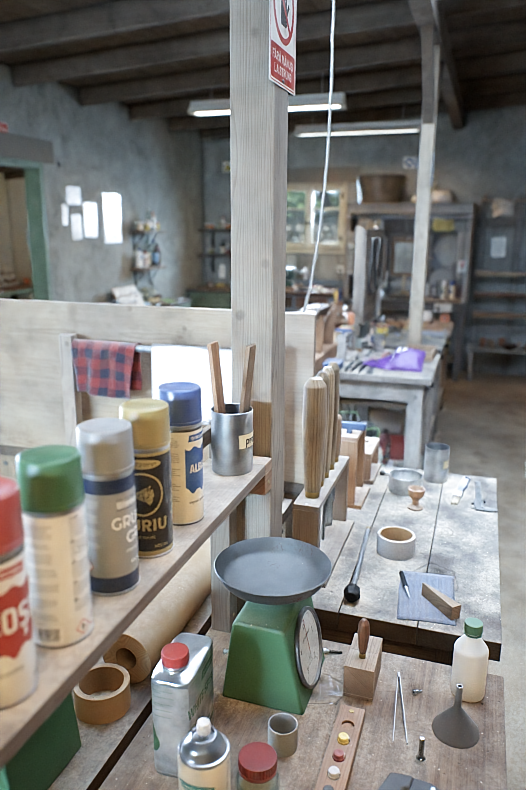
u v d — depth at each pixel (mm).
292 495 2047
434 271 7269
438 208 6698
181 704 917
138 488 823
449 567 1543
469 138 7015
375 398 3639
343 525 1729
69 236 5600
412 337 4203
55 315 2162
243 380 1096
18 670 584
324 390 1396
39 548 640
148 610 1245
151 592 782
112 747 1047
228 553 1165
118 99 5446
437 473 2034
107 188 6092
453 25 4452
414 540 1584
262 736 1031
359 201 7128
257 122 1094
